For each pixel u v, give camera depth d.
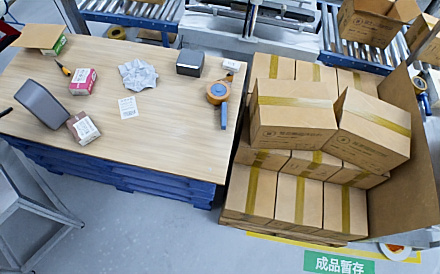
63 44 1.284
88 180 1.666
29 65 1.214
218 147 1.039
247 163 1.356
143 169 1.141
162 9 1.639
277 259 1.488
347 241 1.417
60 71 1.200
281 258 1.491
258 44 1.541
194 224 1.567
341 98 1.152
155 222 1.560
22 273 1.229
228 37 1.542
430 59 1.507
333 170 1.215
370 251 1.523
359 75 1.477
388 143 0.994
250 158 1.292
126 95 1.145
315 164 1.199
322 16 1.714
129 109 1.107
